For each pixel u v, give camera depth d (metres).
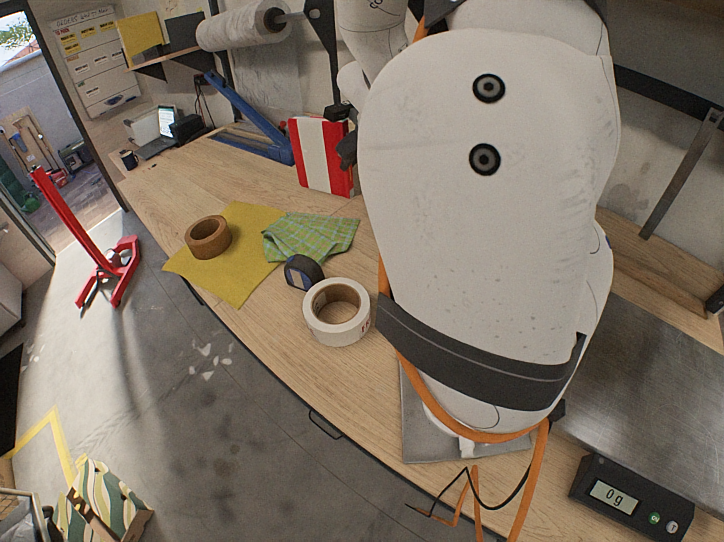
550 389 0.092
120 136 2.021
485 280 0.083
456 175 0.072
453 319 0.103
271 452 1.051
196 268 0.589
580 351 0.113
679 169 0.363
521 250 0.072
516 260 0.074
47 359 1.251
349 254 0.604
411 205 0.089
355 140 0.569
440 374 0.113
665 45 0.301
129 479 0.880
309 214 0.699
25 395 1.056
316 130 0.635
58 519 0.610
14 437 0.865
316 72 0.891
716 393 0.281
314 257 0.584
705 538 0.175
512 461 0.320
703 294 0.453
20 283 1.593
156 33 1.276
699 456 0.227
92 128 1.768
